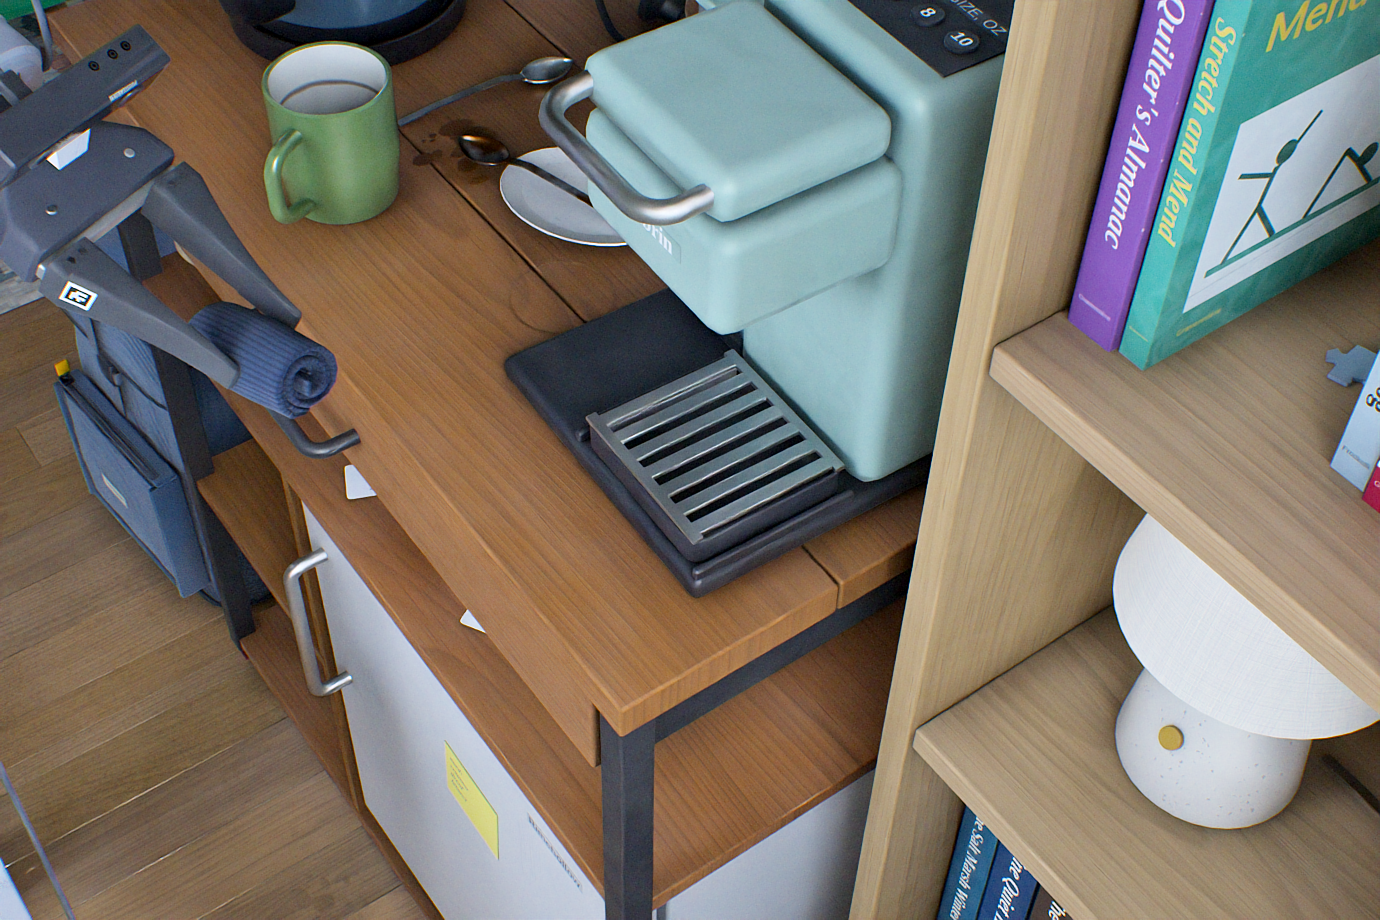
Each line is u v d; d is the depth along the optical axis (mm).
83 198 971
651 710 983
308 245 1206
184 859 1856
